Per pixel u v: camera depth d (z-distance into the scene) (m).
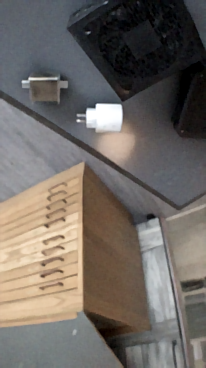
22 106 0.473
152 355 1.623
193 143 0.568
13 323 1.208
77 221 1.414
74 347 1.179
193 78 0.395
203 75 0.389
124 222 1.996
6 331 1.284
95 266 1.340
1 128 1.502
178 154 0.592
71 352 1.200
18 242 1.582
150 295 1.908
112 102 0.481
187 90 0.418
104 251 1.502
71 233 1.389
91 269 1.292
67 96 0.465
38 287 1.238
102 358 1.160
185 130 0.474
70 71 0.428
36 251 1.450
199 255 3.031
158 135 0.547
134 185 1.976
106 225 1.668
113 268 1.523
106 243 1.568
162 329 1.679
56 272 1.286
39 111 0.485
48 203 1.641
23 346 1.293
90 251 1.354
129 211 2.228
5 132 1.528
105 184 1.948
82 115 0.480
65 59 0.410
